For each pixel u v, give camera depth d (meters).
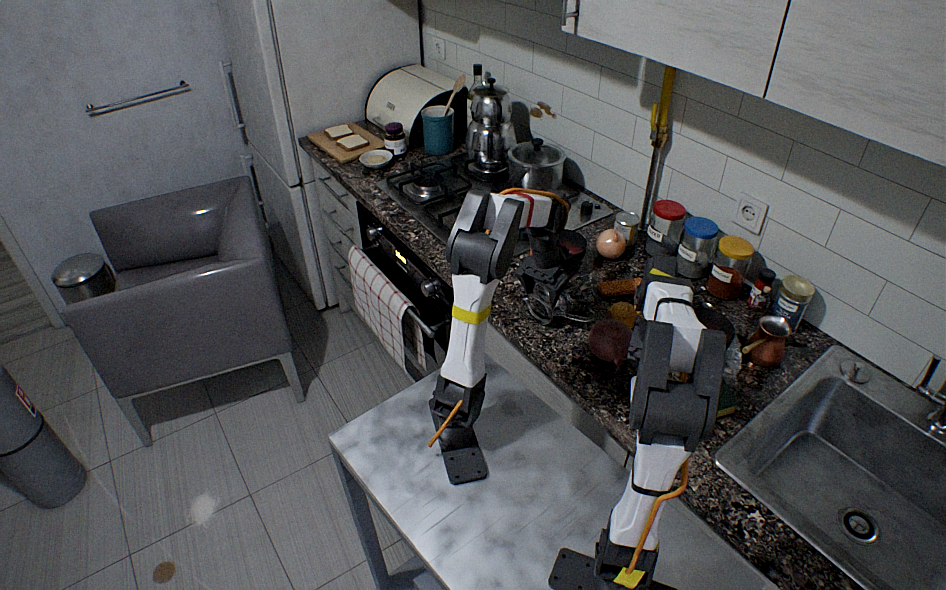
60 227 2.404
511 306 1.342
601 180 1.719
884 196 1.033
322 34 1.996
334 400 2.283
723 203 1.374
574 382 1.151
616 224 1.504
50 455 1.771
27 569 1.673
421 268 1.560
